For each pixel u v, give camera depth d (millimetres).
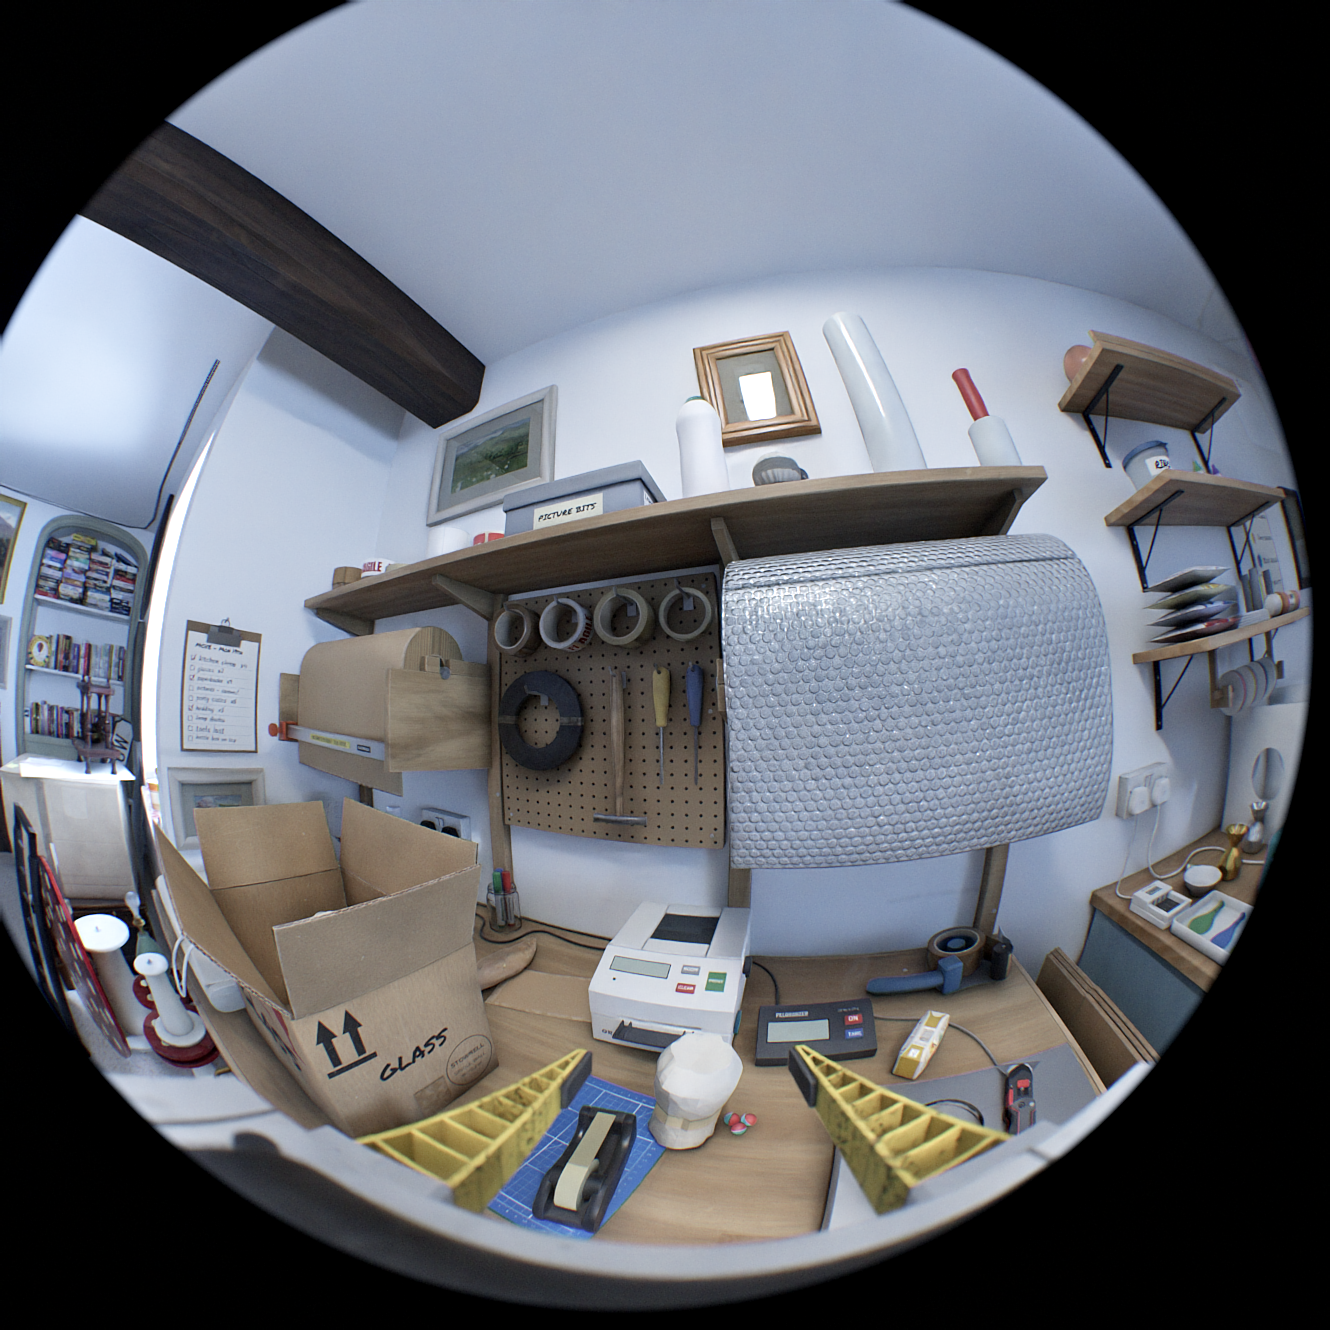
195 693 624
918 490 446
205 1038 293
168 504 1292
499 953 546
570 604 770
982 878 464
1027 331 521
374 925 238
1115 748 381
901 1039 273
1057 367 486
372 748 649
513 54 198
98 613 1271
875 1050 264
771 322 805
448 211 588
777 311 803
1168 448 316
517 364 1117
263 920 328
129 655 1496
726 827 682
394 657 715
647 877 718
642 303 967
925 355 644
